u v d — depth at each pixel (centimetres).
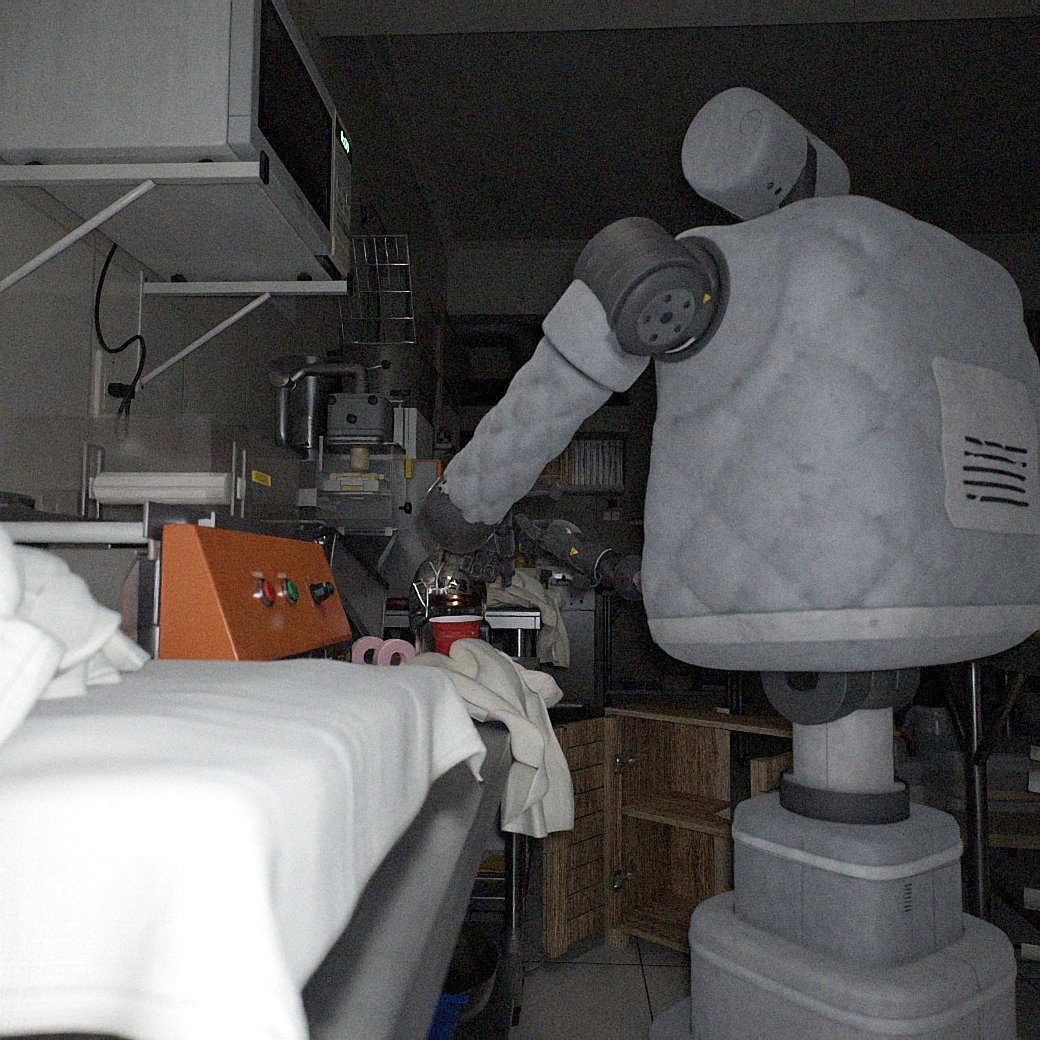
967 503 74.7
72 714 35.8
